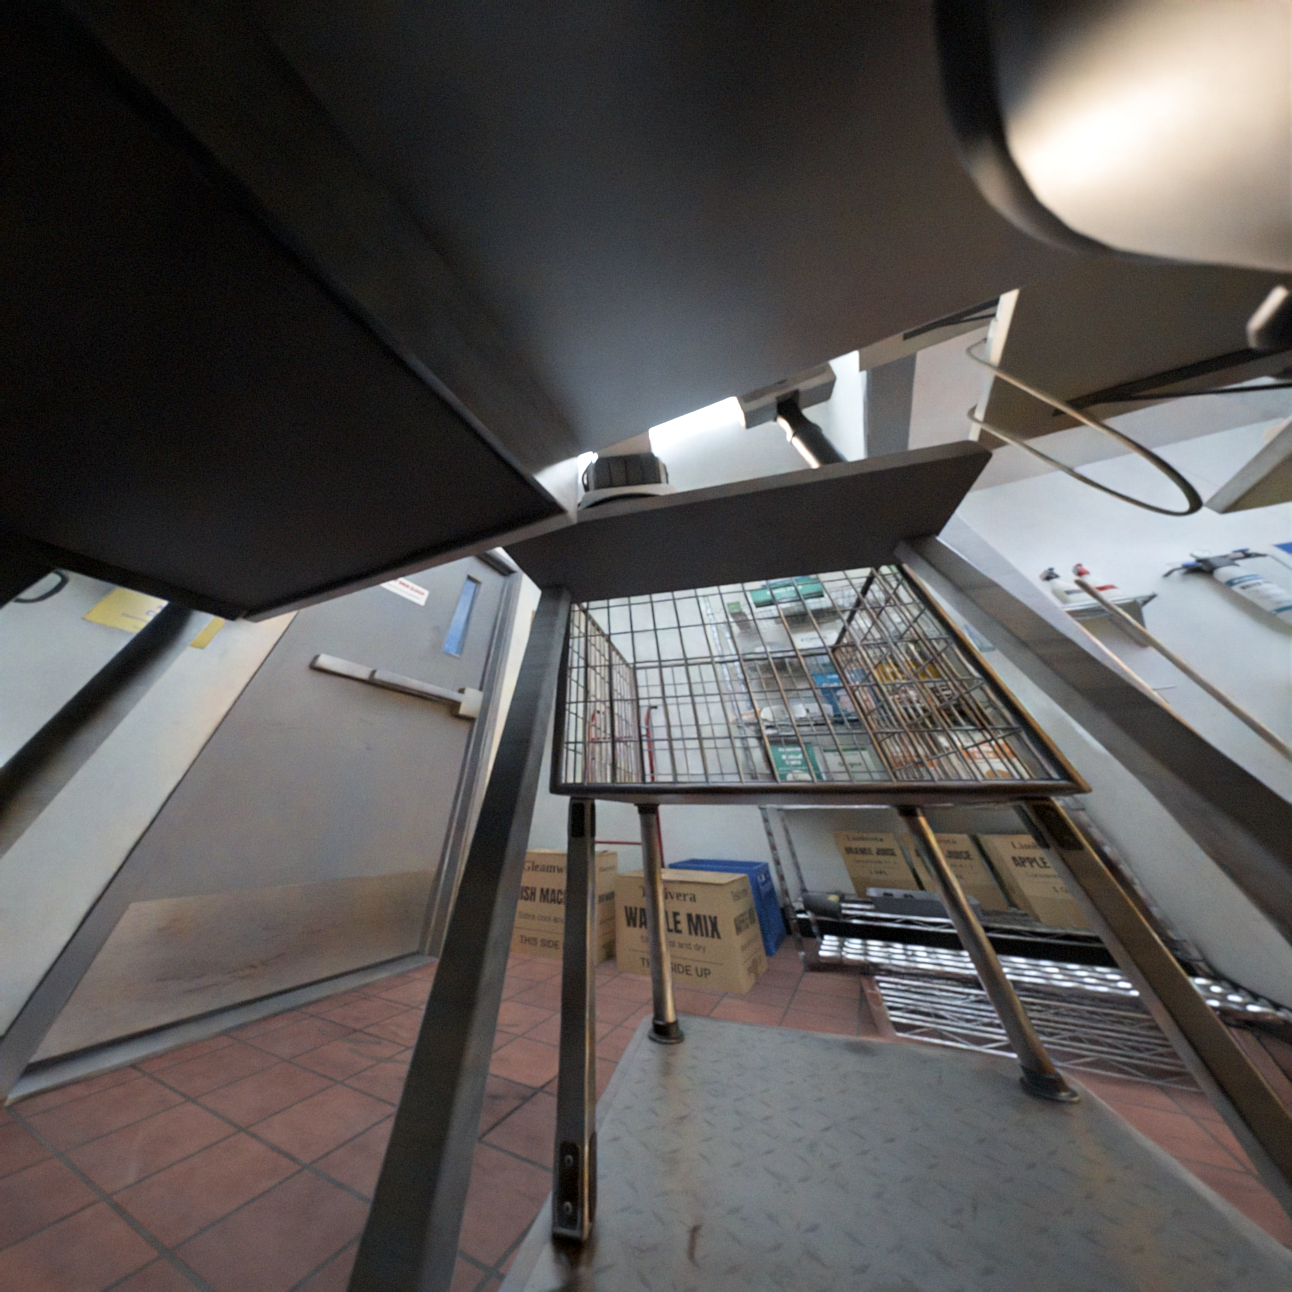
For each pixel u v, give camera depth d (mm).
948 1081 481
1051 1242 299
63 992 698
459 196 215
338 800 1255
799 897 1625
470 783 1632
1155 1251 294
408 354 174
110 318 173
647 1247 292
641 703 2511
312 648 1360
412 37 171
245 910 988
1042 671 328
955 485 412
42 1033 669
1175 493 1973
